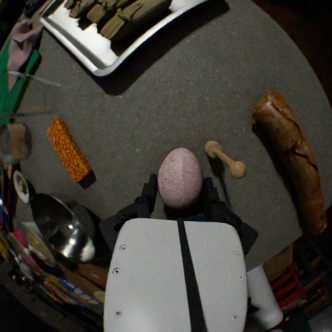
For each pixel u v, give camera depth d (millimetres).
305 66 123
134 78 177
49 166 241
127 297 59
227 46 145
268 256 231
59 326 1101
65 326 1198
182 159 153
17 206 319
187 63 162
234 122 175
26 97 206
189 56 158
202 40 148
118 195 231
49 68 183
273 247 222
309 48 610
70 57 175
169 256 82
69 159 211
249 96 162
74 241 254
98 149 214
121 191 228
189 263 74
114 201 236
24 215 322
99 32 156
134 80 178
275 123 135
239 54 146
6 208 319
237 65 152
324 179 168
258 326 188
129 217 130
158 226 105
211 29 140
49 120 213
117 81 180
